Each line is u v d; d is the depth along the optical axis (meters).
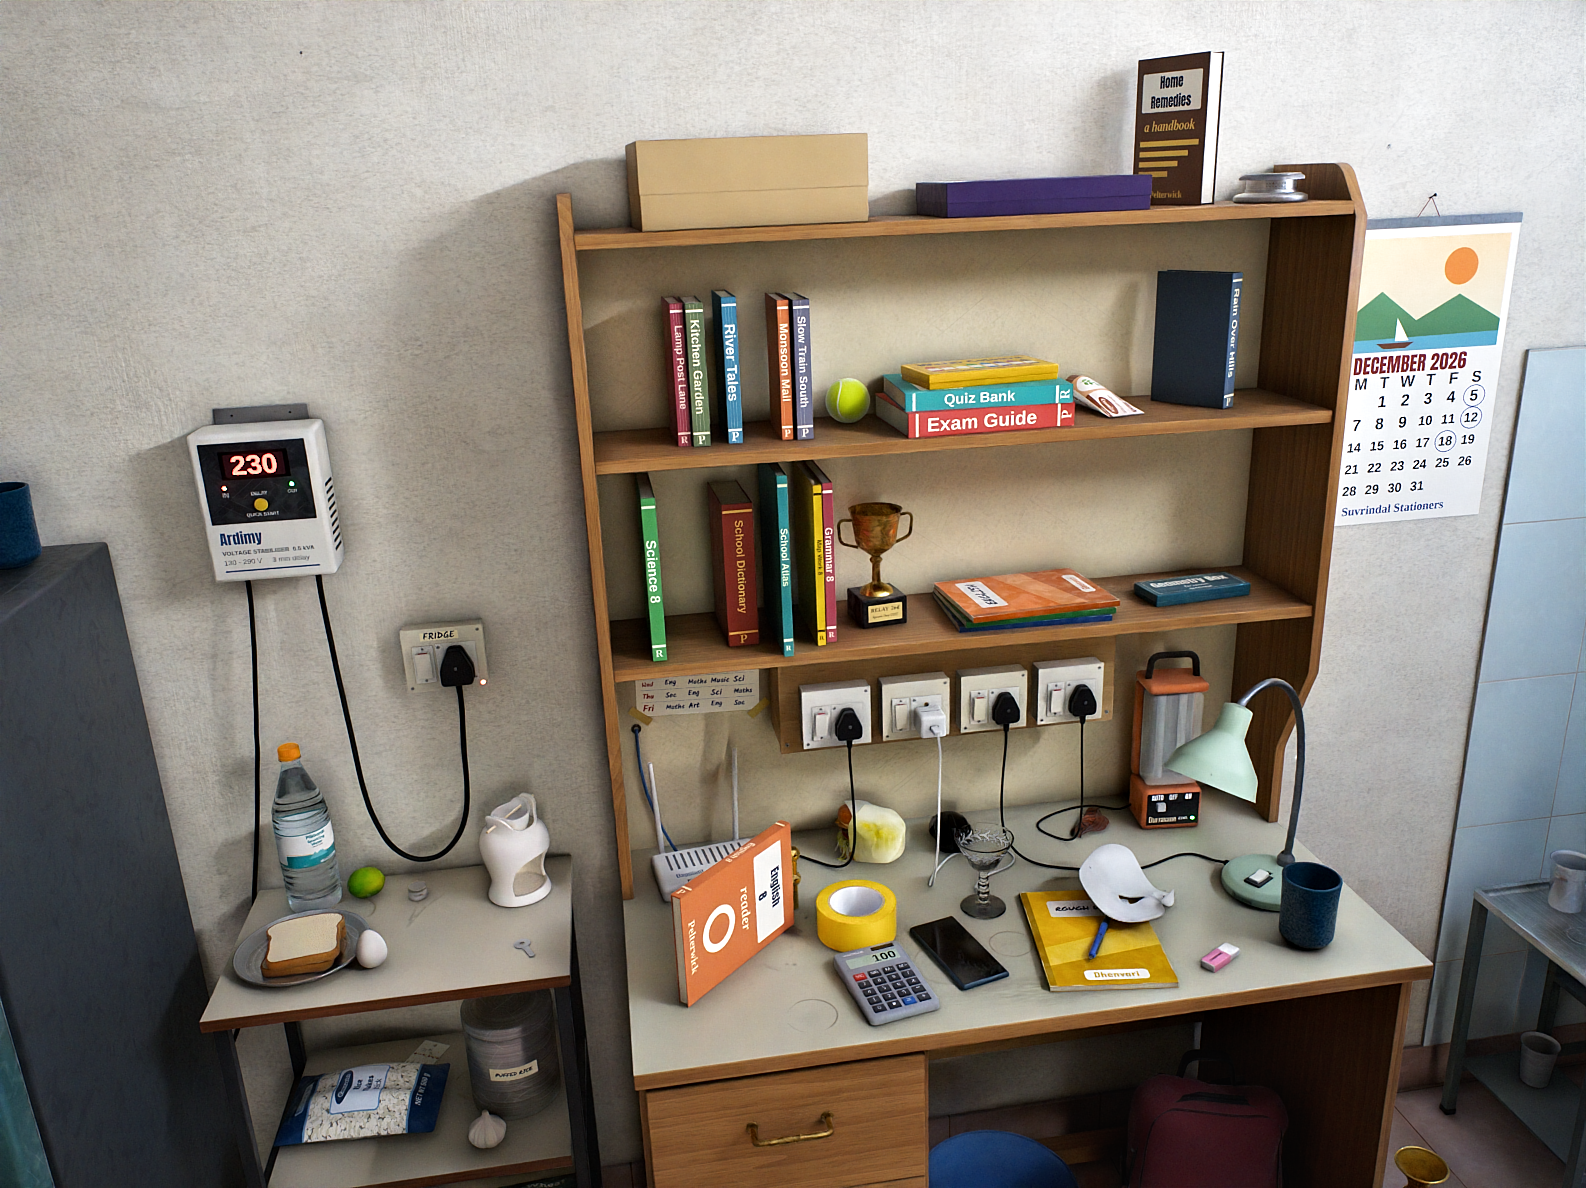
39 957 1.451
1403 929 2.434
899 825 2.020
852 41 1.763
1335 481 1.833
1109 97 1.844
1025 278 1.891
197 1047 1.927
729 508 1.759
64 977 1.509
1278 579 1.993
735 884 1.721
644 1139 1.630
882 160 1.820
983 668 1.949
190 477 1.805
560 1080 2.009
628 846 1.914
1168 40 1.832
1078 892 1.898
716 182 1.582
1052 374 1.782
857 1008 1.669
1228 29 1.841
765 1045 1.604
